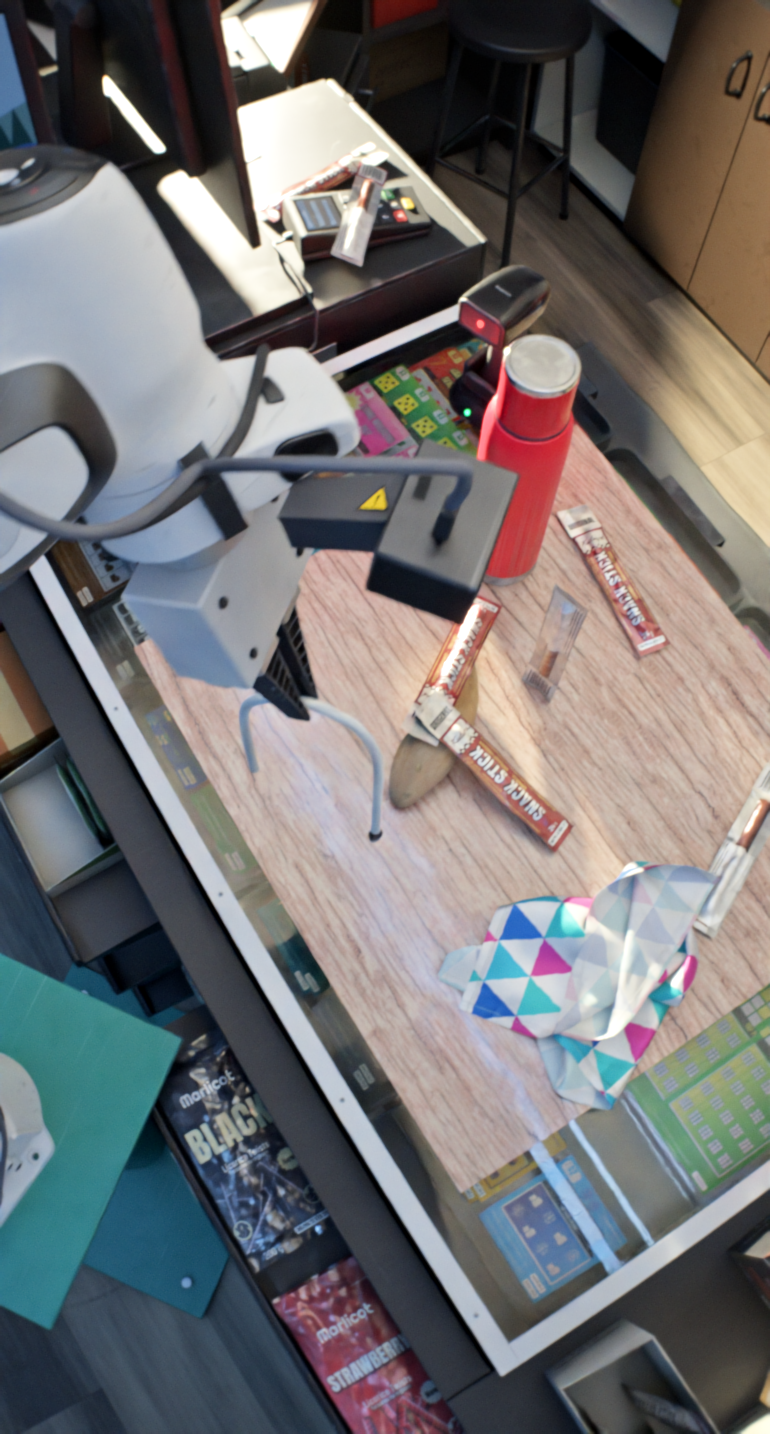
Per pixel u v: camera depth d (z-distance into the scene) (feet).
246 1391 5.717
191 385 1.398
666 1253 3.115
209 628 1.681
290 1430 5.641
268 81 4.934
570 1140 3.413
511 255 8.999
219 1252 5.976
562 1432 3.051
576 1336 3.165
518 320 3.690
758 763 3.738
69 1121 3.611
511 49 7.031
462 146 9.448
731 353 8.668
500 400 3.149
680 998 3.345
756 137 6.950
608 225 9.196
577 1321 3.035
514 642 3.885
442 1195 3.320
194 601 1.642
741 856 3.566
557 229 9.148
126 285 1.224
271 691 2.052
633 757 3.732
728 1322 3.185
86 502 1.315
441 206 4.459
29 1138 3.522
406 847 3.587
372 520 1.484
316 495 1.557
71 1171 3.546
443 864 3.569
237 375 1.604
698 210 7.883
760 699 3.832
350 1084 3.463
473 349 4.571
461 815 3.635
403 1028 3.363
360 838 3.594
